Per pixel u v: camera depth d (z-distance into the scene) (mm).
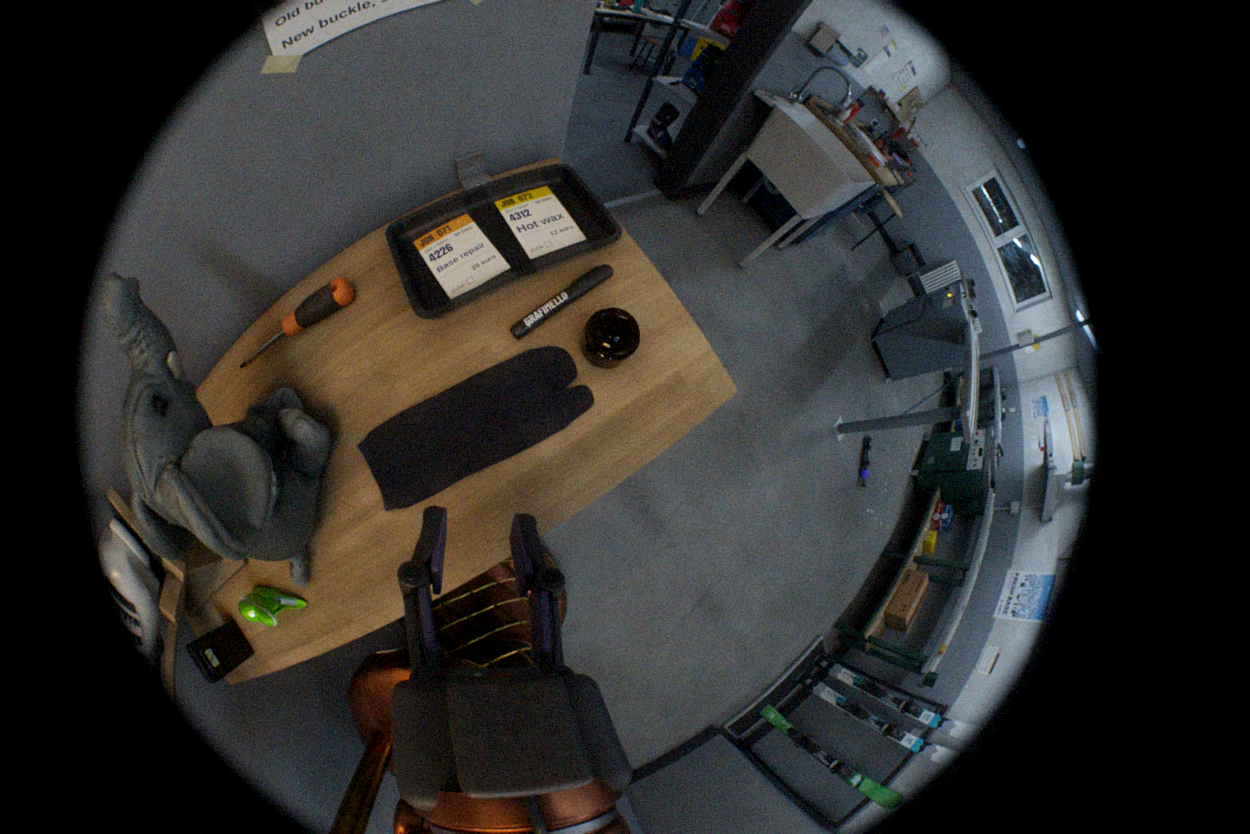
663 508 1234
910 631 921
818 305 1639
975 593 593
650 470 1247
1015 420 941
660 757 1000
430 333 288
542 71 206
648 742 1021
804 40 351
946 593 862
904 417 1041
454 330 293
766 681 1201
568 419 299
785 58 490
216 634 108
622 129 1565
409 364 279
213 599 152
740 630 1219
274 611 186
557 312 307
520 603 887
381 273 285
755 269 1548
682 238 1468
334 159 172
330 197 210
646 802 666
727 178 1205
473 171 314
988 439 1011
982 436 1096
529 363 300
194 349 172
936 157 911
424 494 262
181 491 63
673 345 337
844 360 1623
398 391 274
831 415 1519
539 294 316
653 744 1022
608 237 315
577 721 62
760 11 292
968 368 709
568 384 304
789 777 568
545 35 154
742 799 452
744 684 1175
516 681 58
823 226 1379
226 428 120
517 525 160
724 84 727
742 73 623
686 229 1487
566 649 1064
